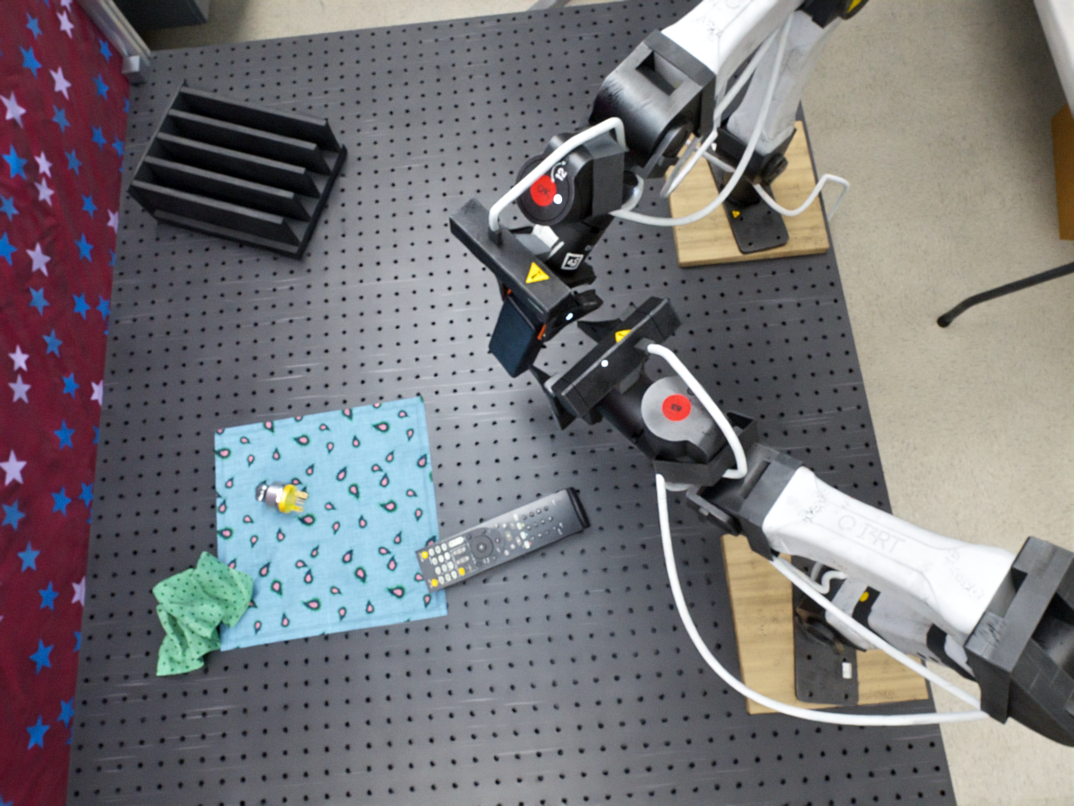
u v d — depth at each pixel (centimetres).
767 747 85.7
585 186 59.4
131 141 114.1
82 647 92.7
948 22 218.0
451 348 101.8
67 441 94.1
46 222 94.2
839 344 99.2
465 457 97.3
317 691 89.9
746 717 86.8
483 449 97.5
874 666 86.0
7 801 79.0
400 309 103.8
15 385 86.0
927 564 51.5
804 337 99.9
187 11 184.7
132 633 92.9
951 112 209.3
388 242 106.9
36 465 88.2
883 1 221.2
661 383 61.1
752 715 86.8
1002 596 49.7
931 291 194.2
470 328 102.5
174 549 96.5
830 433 95.9
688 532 93.1
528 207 60.6
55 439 92.0
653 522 93.7
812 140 208.8
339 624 91.9
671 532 93.2
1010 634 46.2
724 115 110.3
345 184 110.0
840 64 215.6
